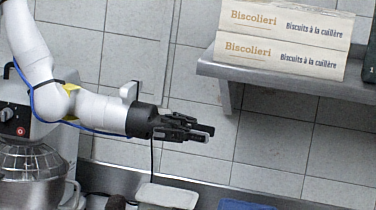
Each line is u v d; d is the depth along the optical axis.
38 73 1.648
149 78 2.239
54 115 1.647
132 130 1.621
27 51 1.645
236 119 2.225
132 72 2.243
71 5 2.223
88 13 2.220
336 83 1.812
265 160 2.242
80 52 2.254
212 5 2.154
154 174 2.297
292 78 1.819
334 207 2.230
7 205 1.866
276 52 1.838
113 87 2.266
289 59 1.838
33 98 1.657
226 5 1.842
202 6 2.159
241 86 2.198
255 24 1.839
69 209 1.961
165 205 2.131
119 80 2.256
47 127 1.897
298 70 1.841
